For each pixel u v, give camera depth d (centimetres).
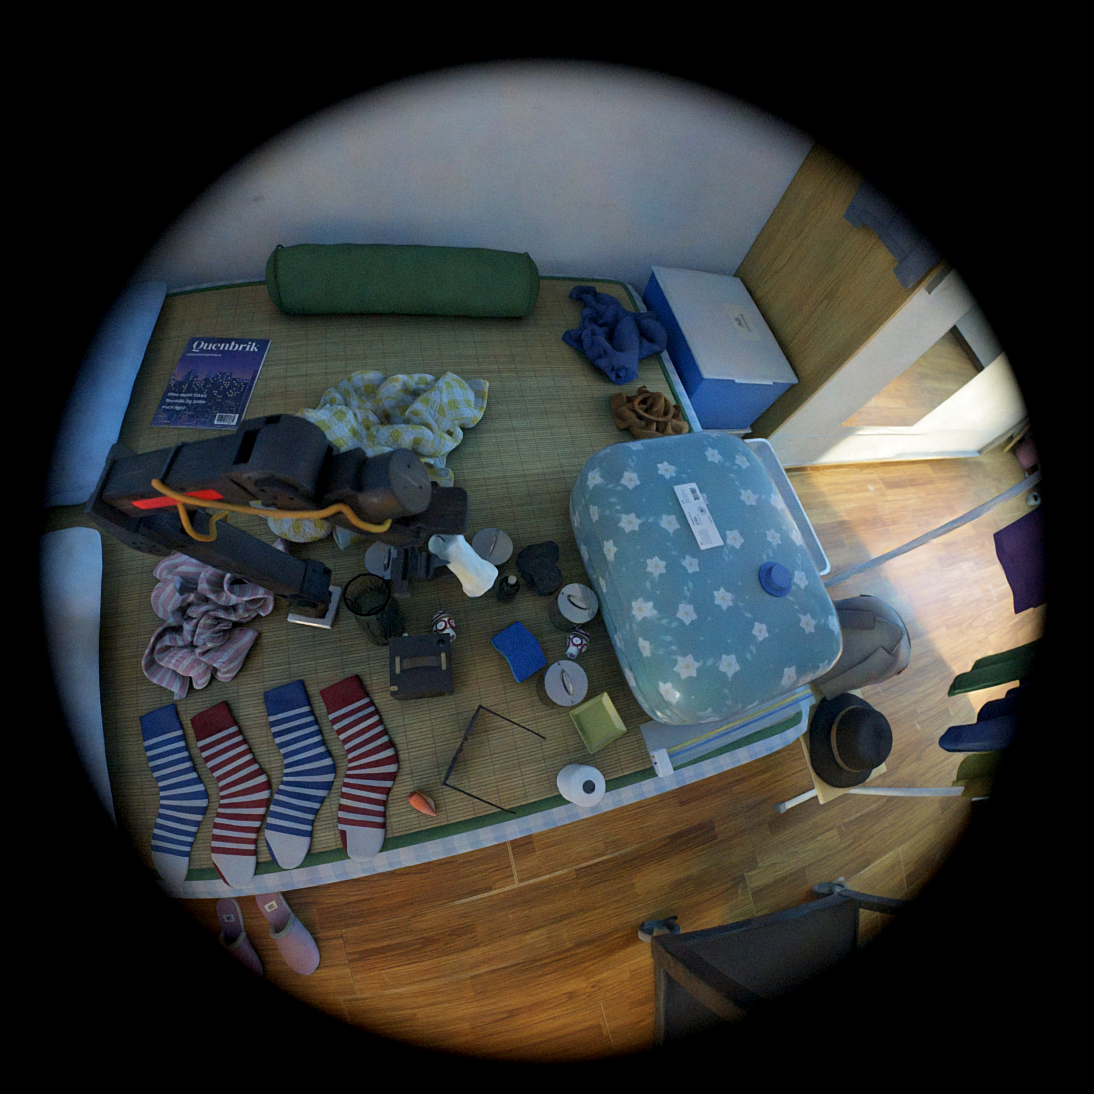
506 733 79.5
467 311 111.3
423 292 103.4
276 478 35.0
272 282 93.8
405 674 69.0
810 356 130.4
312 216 104.7
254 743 70.0
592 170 110.7
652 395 111.2
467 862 112.0
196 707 69.8
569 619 81.7
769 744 89.5
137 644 71.0
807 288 125.7
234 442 36.0
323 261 94.6
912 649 169.8
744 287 147.0
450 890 108.5
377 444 85.5
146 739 65.0
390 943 100.4
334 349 103.9
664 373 123.9
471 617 86.2
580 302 128.6
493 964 103.2
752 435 161.1
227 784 66.0
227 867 61.1
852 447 179.2
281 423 35.8
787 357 139.1
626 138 103.2
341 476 38.9
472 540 92.4
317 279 95.3
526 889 112.2
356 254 96.8
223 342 97.8
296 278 94.2
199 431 88.7
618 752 82.2
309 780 69.1
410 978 97.8
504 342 115.8
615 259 140.3
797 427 152.4
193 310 100.4
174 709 68.3
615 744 82.7
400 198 107.0
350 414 85.7
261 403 94.3
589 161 108.1
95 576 67.9
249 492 38.2
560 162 107.0
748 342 133.9
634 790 80.5
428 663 68.7
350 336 106.4
